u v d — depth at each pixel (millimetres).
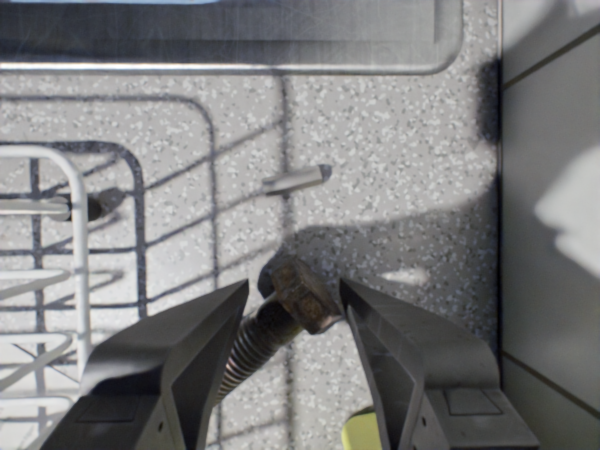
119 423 57
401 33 146
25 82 142
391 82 148
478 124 151
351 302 122
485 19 149
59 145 143
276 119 147
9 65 138
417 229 151
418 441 68
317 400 151
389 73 147
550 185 122
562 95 115
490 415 60
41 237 144
